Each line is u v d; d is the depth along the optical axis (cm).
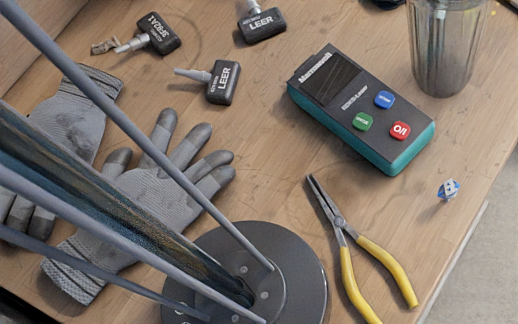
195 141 47.6
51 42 15.7
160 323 45.4
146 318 45.6
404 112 47.7
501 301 132.3
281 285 41.6
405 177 49.2
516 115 51.0
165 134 47.8
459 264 135.4
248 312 36.2
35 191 15.4
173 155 46.9
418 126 47.3
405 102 48.1
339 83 48.6
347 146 50.3
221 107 51.8
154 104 52.0
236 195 48.9
